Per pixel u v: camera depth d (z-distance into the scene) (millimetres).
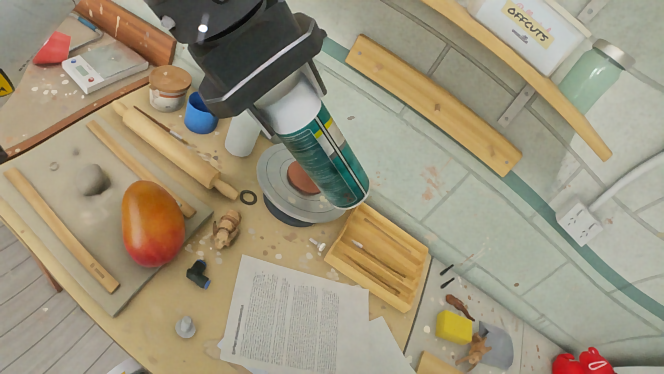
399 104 698
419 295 753
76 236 486
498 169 649
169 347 460
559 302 752
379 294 697
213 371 466
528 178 644
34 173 508
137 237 459
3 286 879
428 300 753
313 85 333
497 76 574
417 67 639
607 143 512
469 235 785
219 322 530
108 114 711
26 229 450
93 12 904
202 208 654
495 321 791
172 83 767
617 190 525
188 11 192
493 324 781
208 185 683
